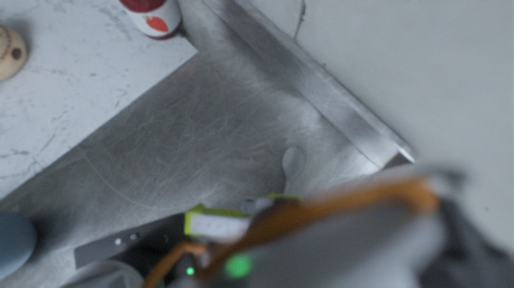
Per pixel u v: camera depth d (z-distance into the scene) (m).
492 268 0.068
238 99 0.331
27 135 0.312
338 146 0.314
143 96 0.330
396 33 0.174
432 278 0.078
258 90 0.334
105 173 0.302
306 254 0.053
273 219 0.056
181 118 0.322
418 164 0.264
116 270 0.198
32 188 0.296
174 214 0.275
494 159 0.184
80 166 0.304
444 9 0.140
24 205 0.291
